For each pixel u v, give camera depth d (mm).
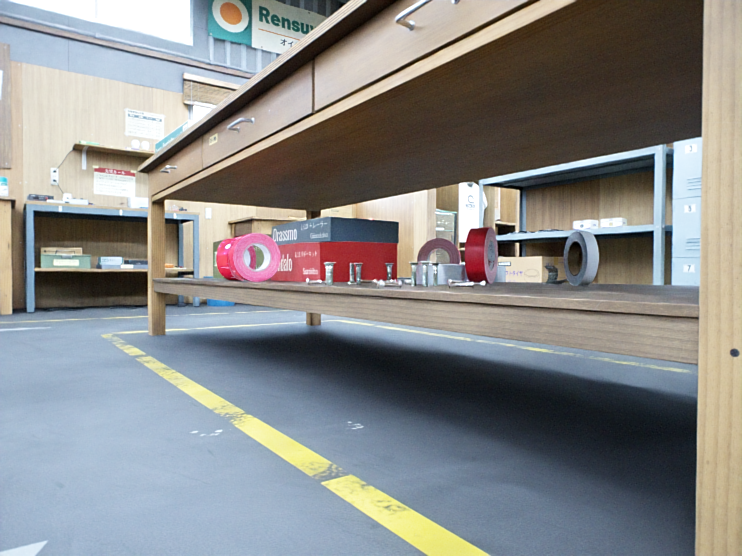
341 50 977
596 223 3014
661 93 923
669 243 2946
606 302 557
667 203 2953
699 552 480
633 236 3094
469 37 717
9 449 819
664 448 834
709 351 471
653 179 3015
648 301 536
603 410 1063
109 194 4209
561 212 3515
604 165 3000
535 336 638
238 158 1427
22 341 2079
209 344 2011
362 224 1571
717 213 465
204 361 1629
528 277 3286
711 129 468
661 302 519
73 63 4049
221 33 4670
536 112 1035
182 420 982
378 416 1013
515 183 3543
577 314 591
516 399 1153
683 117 1065
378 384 1303
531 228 3717
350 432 912
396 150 1361
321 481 698
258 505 625
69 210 3621
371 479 705
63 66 4011
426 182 1842
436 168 1594
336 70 992
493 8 674
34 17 3899
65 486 679
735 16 452
